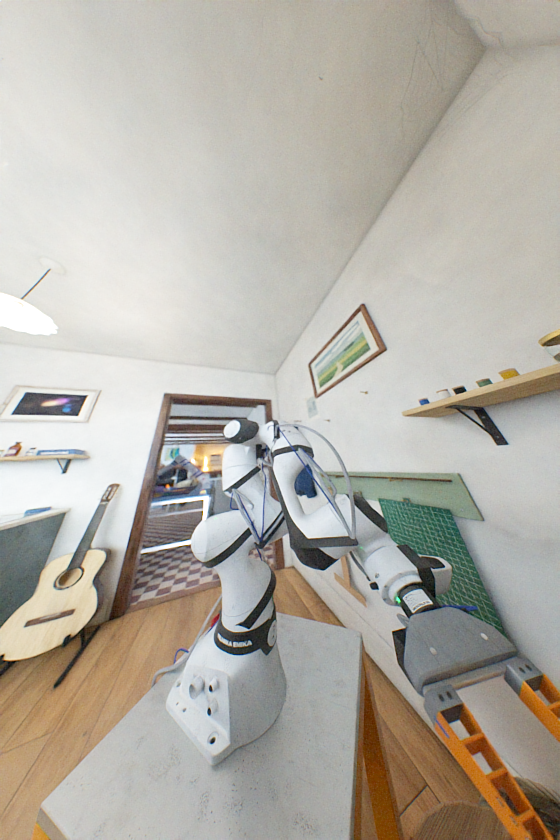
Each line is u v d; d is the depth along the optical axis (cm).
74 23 52.6
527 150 50.1
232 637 34.0
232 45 56.8
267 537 42.6
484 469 53.6
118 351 190.9
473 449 56.2
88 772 26.3
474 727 16.2
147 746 28.4
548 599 42.1
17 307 91.9
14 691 80.1
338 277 131.1
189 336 177.3
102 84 61.0
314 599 120.6
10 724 69.1
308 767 25.3
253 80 62.2
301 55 58.9
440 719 16.4
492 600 50.3
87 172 78.2
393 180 87.0
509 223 52.4
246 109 67.1
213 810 22.6
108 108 65.0
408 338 78.5
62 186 81.5
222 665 32.6
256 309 152.6
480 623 22.9
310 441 153.1
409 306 79.1
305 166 81.0
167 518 368.5
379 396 90.5
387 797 32.9
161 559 193.4
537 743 42.2
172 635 101.8
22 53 55.8
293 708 31.5
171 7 51.6
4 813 50.4
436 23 55.9
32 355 171.3
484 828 25.3
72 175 78.7
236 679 31.0
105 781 25.4
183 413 407.3
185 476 835.3
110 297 133.2
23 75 58.8
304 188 87.5
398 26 55.9
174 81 61.4
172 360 213.0
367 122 71.5
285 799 23.0
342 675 35.8
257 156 77.4
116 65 58.3
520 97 52.1
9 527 93.1
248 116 68.5
